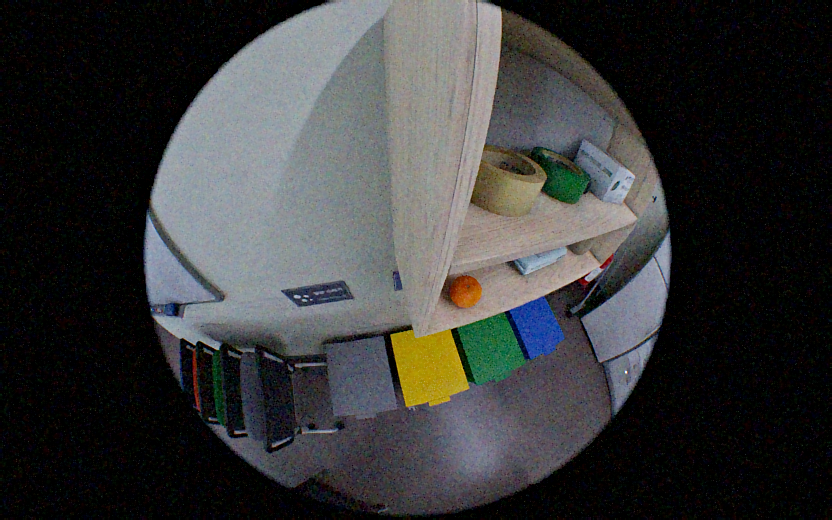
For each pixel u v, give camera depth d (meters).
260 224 0.293
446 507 0.400
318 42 0.111
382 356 0.806
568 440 0.605
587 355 1.101
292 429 0.497
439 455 0.783
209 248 0.283
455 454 0.779
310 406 0.974
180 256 0.250
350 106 0.195
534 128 0.252
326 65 0.142
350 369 0.758
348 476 0.630
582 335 1.239
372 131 0.231
